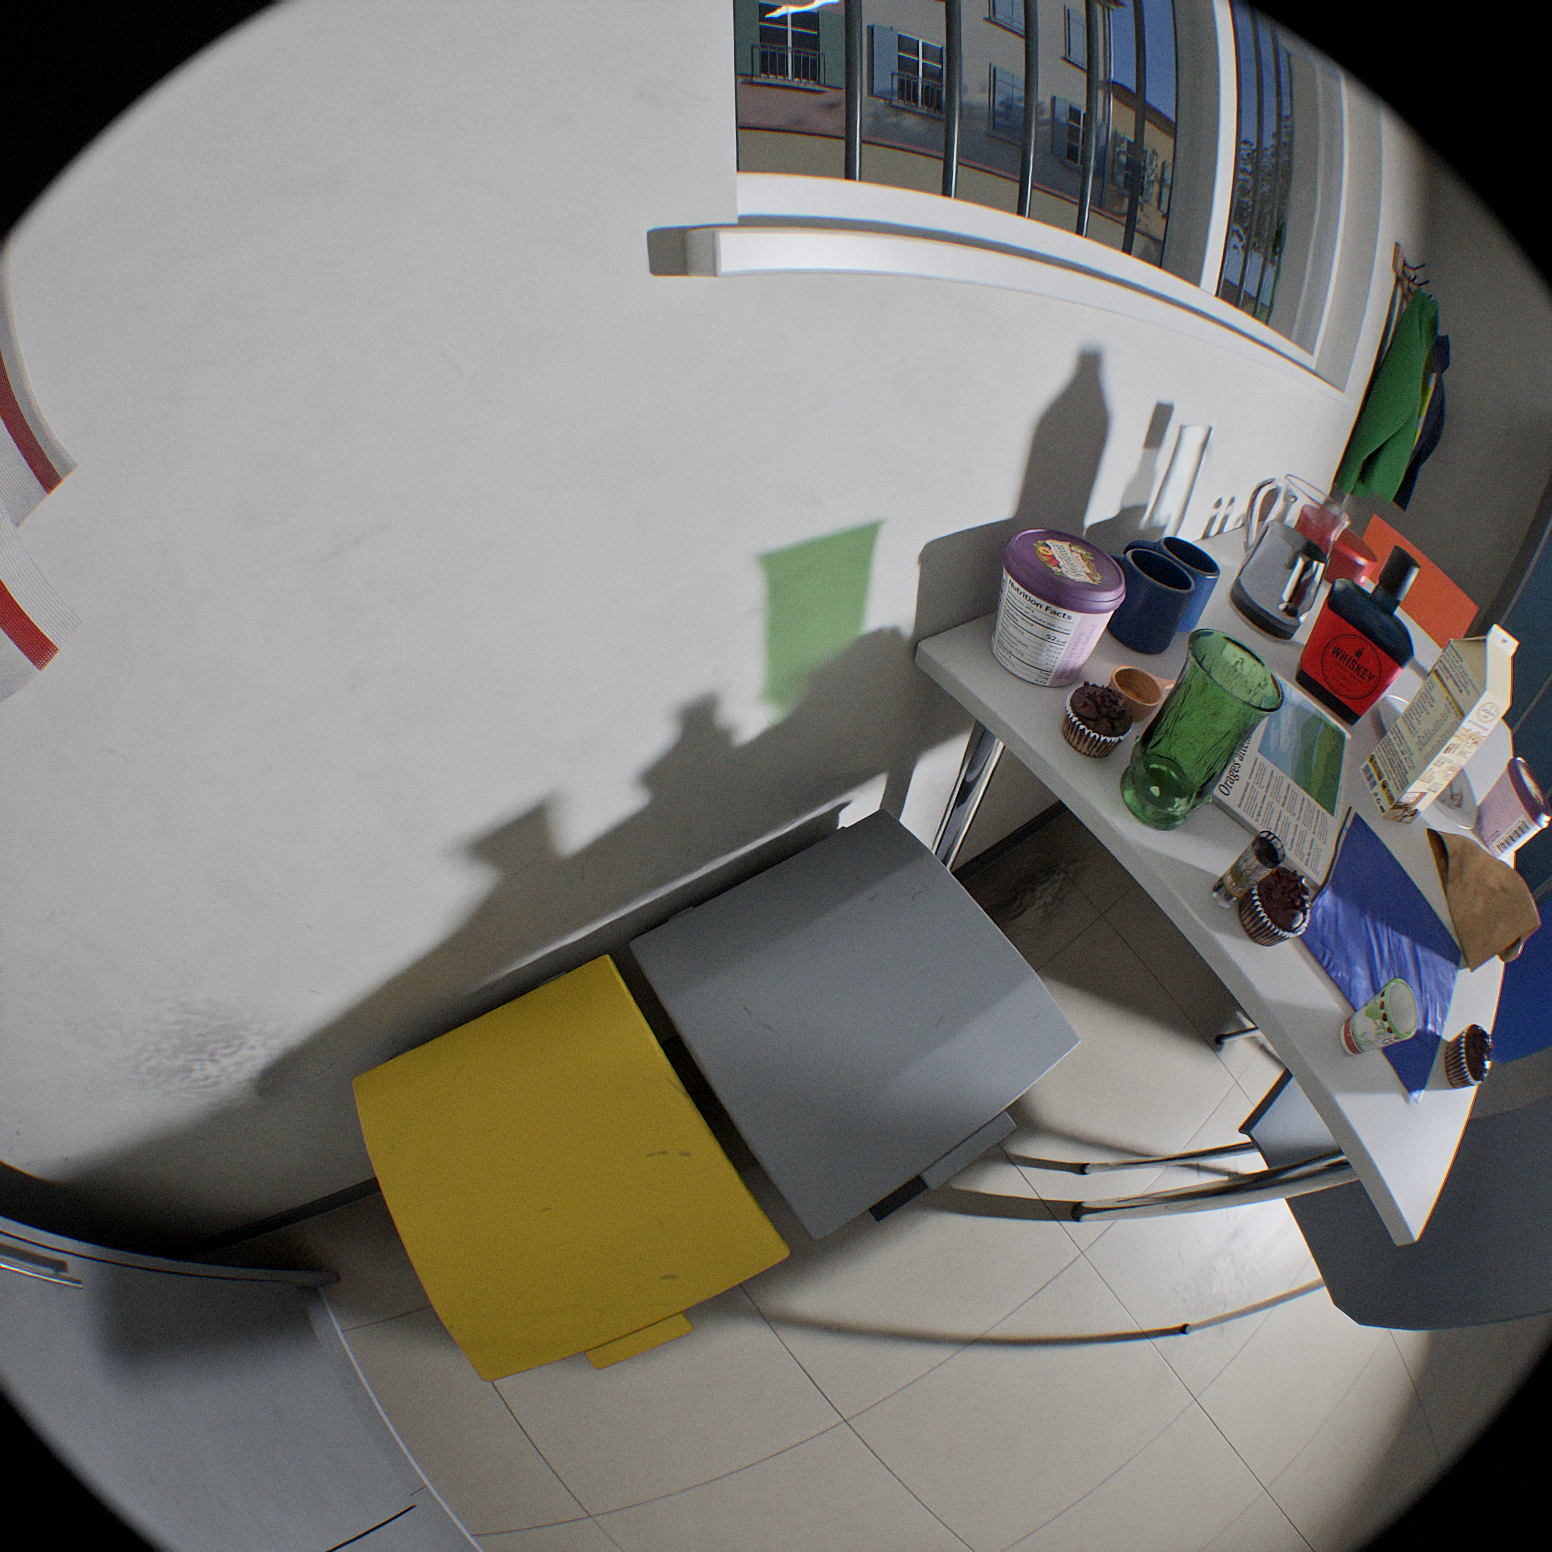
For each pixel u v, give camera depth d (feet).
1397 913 1.184
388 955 1.534
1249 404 1.786
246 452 0.561
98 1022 0.933
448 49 0.206
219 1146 1.637
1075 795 1.501
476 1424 1.958
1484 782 1.522
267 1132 1.775
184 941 1.034
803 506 1.247
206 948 1.095
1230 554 2.411
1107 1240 2.617
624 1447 1.984
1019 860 4.181
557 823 1.567
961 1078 1.672
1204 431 1.779
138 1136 1.275
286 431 0.583
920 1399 2.163
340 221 0.382
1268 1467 1.113
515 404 0.778
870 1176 1.526
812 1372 2.315
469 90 0.295
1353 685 1.578
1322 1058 0.994
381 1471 1.291
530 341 0.706
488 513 0.898
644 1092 1.651
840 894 2.034
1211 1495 1.153
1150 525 2.097
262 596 0.738
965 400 1.208
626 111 0.432
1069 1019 3.480
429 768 1.208
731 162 0.574
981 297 0.978
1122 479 1.756
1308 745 1.563
